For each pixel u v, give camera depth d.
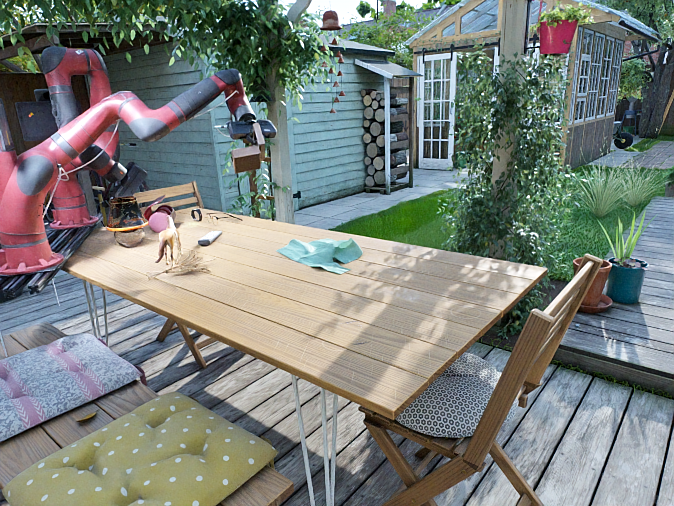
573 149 7.712
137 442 1.126
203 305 1.330
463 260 1.593
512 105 2.195
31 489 1.014
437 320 1.172
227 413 2.056
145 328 2.904
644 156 9.183
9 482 1.063
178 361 2.508
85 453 1.106
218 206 5.074
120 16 2.670
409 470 1.262
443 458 1.740
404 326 1.149
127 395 1.437
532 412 1.968
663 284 2.906
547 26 2.129
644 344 2.238
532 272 1.457
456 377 1.301
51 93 1.934
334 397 1.159
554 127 2.303
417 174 8.337
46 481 1.025
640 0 10.138
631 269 2.592
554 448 1.767
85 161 1.917
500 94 2.160
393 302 1.289
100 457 1.091
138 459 1.072
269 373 2.348
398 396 0.879
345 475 1.683
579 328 2.418
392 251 1.725
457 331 1.112
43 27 3.873
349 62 6.220
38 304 3.356
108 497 0.978
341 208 5.927
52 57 1.898
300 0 3.103
